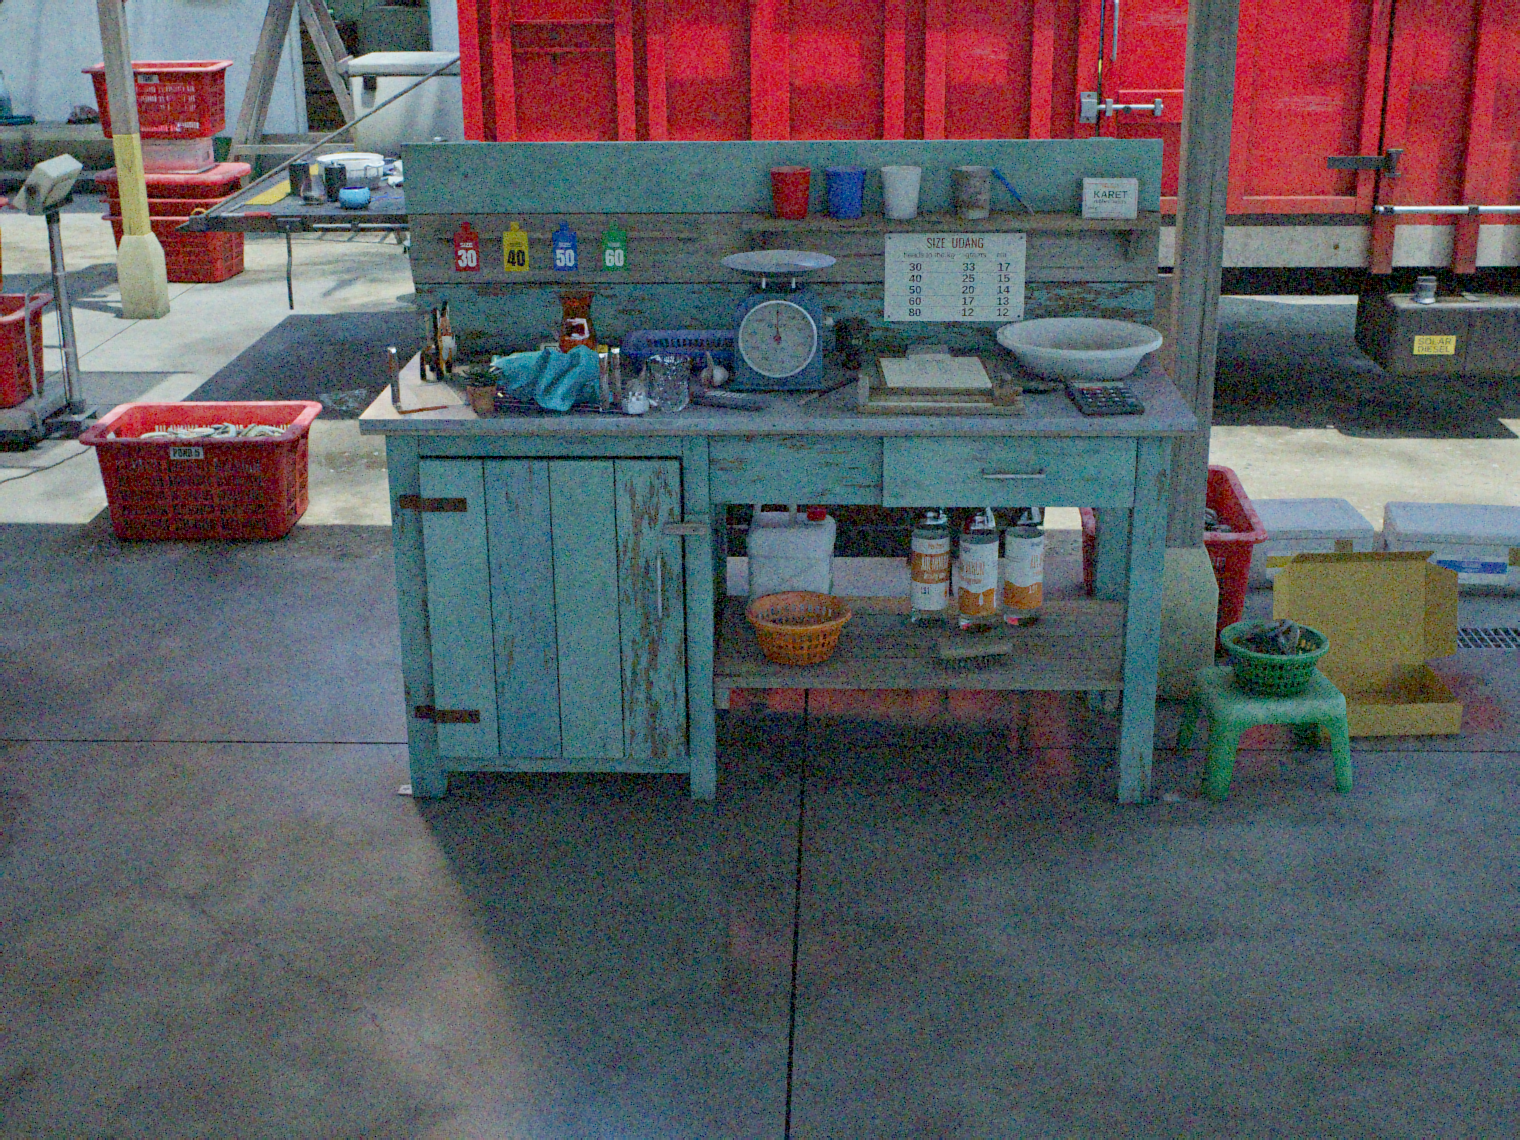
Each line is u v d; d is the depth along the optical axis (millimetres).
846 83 6368
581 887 3717
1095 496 3804
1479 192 6352
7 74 11973
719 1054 3185
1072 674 3979
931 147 4150
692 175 4189
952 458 3791
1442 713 4320
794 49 6340
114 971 3447
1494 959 3439
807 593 4156
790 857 3823
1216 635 4784
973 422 3746
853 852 3840
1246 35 6227
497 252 4260
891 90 6321
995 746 4300
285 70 11898
